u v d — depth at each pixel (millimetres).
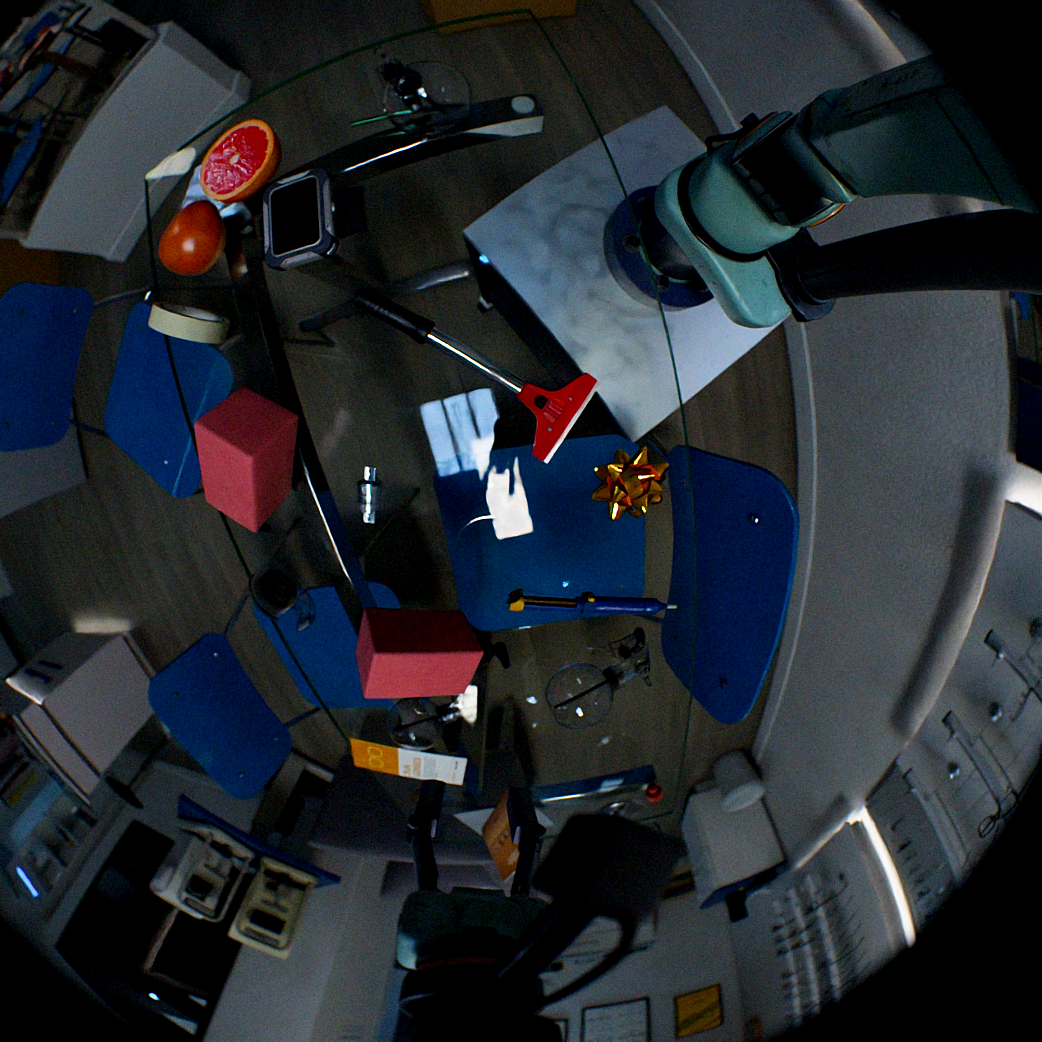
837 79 223
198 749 609
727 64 510
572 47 720
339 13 693
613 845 54
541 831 139
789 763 1102
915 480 527
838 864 434
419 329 352
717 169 200
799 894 550
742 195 202
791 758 1094
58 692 1050
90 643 1511
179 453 782
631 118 801
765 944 586
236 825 1689
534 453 401
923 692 426
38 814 1775
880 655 651
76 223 708
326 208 321
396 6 683
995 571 223
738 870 952
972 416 307
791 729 1140
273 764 754
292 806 1469
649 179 396
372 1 670
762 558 381
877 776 507
